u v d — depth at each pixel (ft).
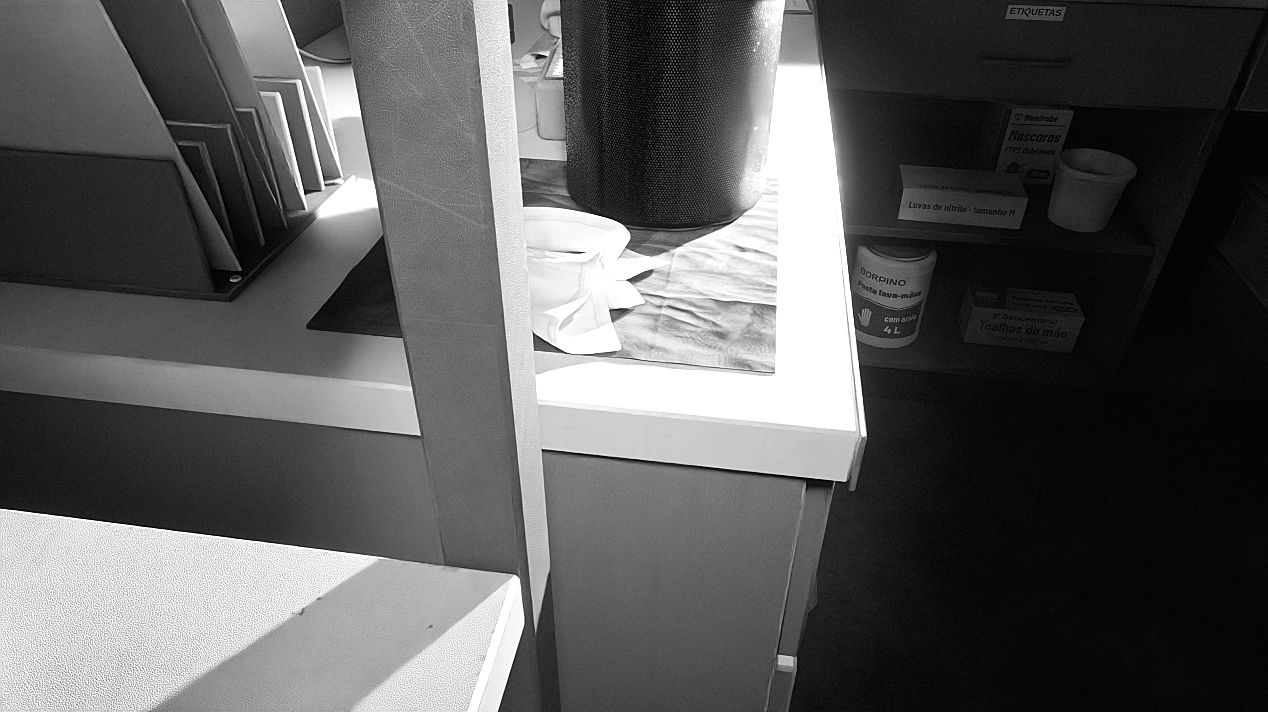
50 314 1.651
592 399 1.439
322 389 1.496
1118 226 5.478
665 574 1.692
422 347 0.904
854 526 5.255
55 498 1.858
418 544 1.757
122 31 1.567
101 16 1.325
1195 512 5.367
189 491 1.772
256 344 1.569
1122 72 4.608
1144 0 4.378
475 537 1.072
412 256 0.838
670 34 1.671
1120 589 4.864
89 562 1.101
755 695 1.882
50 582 1.074
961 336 6.296
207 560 1.104
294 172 1.944
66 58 1.398
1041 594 4.832
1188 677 4.398
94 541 1.130
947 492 5.503
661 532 1.623
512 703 1.284
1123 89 4.658
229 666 0.976
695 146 1.813
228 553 1.114
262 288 1.735
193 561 1.103
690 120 1.774
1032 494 5.492
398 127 0.760
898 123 7.020
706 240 1.907
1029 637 4.594
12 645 0.997
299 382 1.495
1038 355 6.099
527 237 1.740
